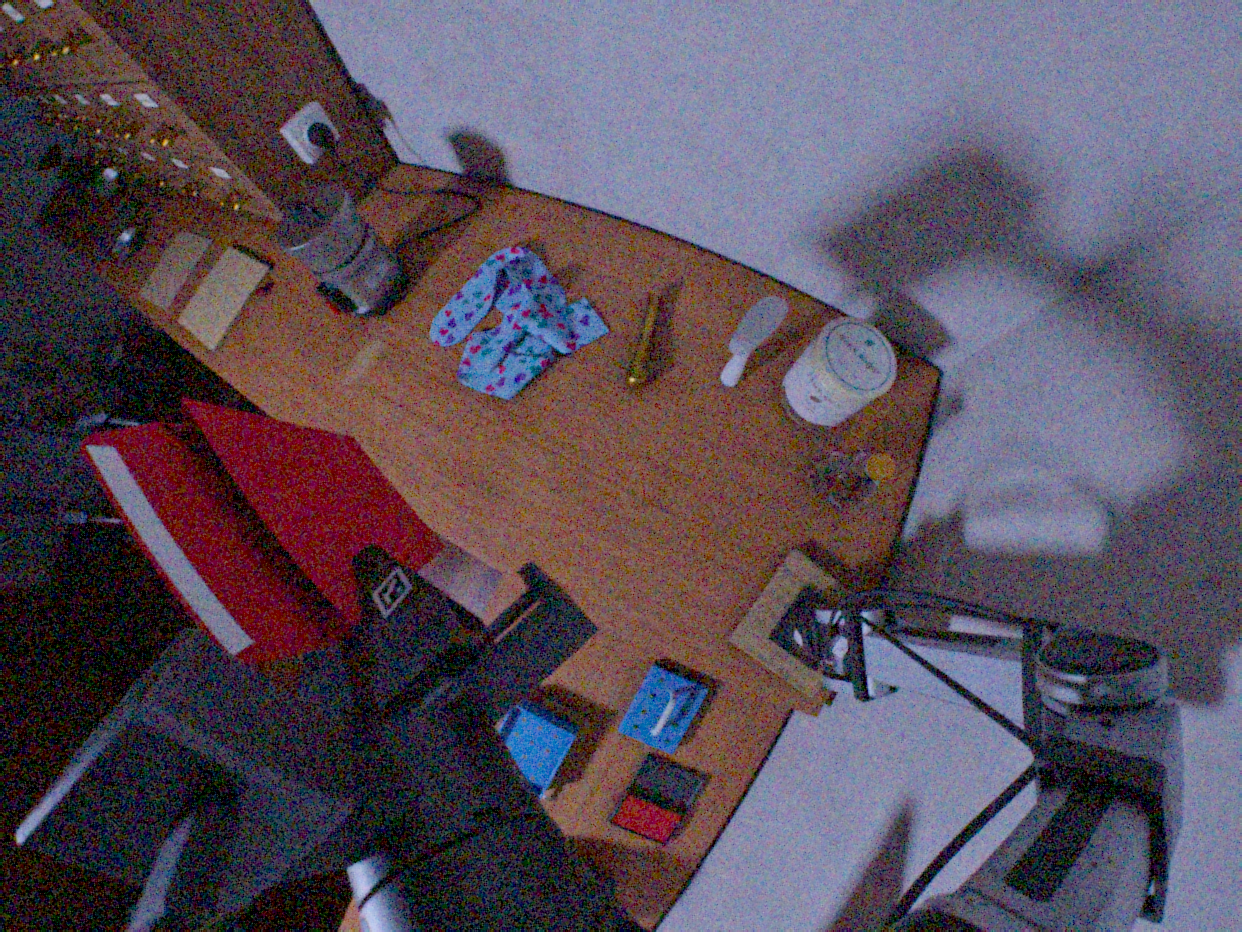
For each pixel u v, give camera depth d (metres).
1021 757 0.219
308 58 0.438
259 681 0.057
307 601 0.131
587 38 0.372
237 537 0.117
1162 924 0.084
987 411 0.467
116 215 0.766
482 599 1.408
